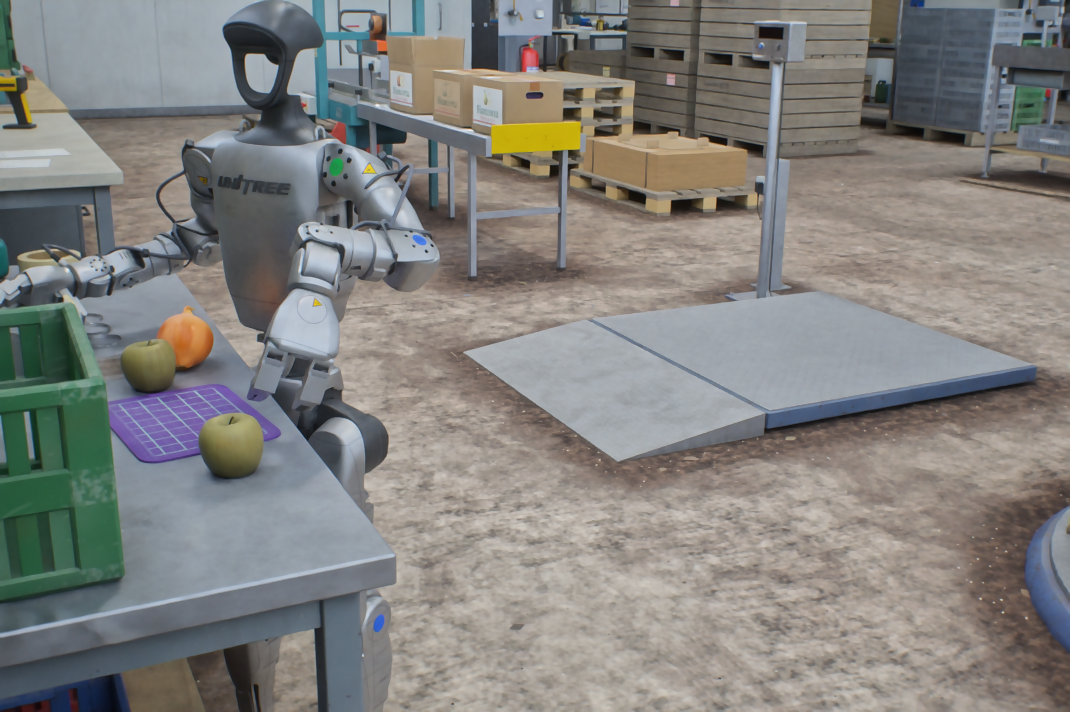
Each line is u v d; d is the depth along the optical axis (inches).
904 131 476.85
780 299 196.22
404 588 105.08
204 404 60.06
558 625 99.24
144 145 406.99
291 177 64.07
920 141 450.38
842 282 222.07
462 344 179.09
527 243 253.39
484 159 380.20
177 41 499.18
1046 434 144.93
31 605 40.40
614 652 95.25
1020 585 107.16
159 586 41.81
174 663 77.48
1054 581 103.53
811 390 150.50
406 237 59.48
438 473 130.52
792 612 101.87
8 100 145.10
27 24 471.91
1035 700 89.48
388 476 129.52
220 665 92.64
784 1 381.65
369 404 152.25
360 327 187.50
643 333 175.13
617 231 267.83
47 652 39.44
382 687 74.34
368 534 46.07
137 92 497.60
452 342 180.06
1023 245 258.51
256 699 79.35
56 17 475.92
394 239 58.80
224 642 43.81
